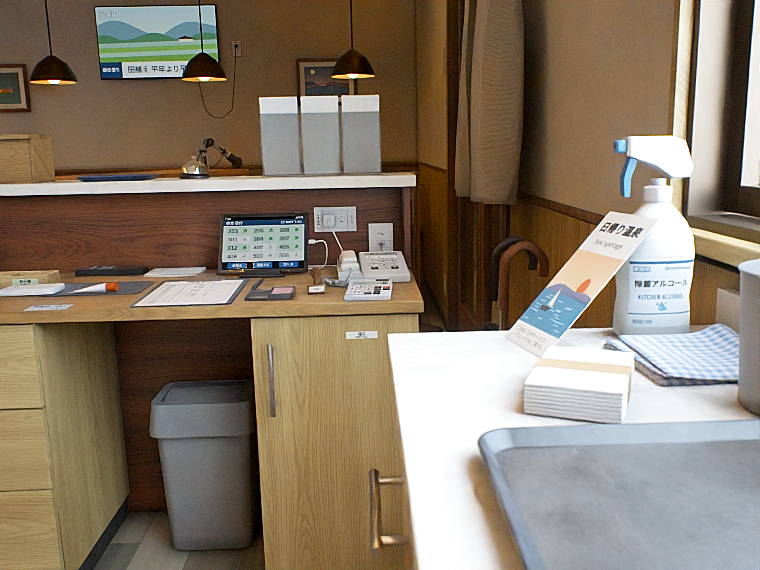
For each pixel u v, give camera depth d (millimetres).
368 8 5877
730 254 884
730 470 519
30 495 1677
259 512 2216
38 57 5877
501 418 644
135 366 2139
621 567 404
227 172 3888
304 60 5921
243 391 1988
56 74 4930
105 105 5966
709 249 937
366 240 2086
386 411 1663
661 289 865
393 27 5912
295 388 1645
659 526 446
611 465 531
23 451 1656
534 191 2006
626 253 828
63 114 5970
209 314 1594
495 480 486
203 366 2145
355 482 1695
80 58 5888
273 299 1635
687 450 554
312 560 1731
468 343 887
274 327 1616
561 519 457
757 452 548
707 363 756
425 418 648
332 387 1648
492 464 519
